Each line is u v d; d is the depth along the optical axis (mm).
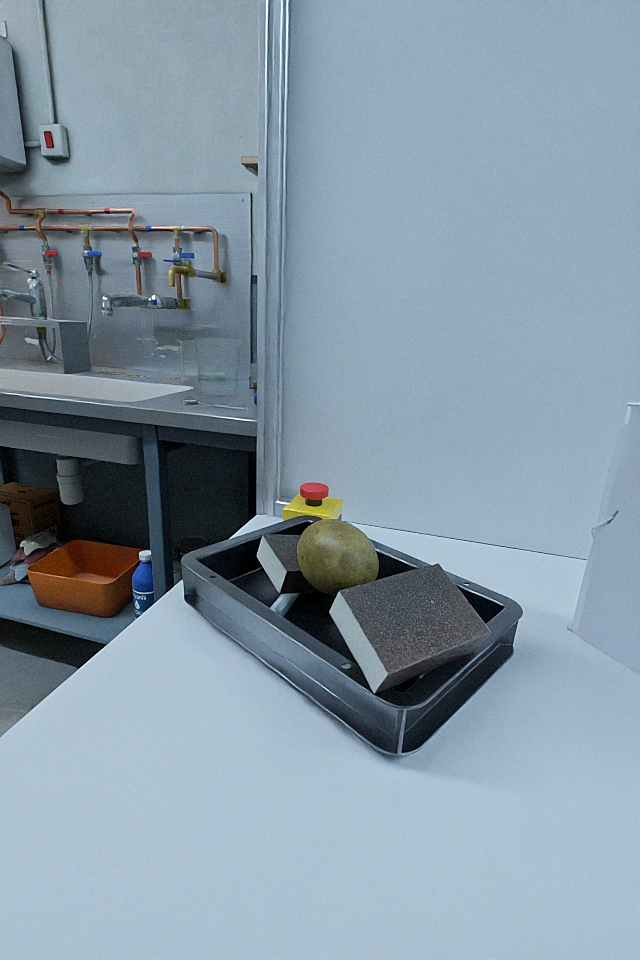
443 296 643
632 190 555
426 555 680
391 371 690
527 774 356
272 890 277
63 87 1547
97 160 1586
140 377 1573
